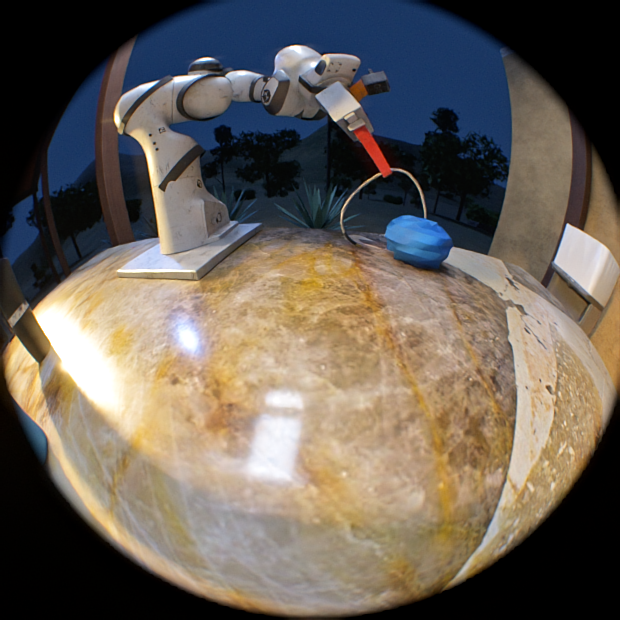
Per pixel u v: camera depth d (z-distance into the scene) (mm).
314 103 208
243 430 88
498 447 57
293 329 161
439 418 90
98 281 245
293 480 66
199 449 72
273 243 349
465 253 382
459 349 137
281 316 175
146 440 65
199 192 278
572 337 107
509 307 190
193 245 298
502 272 308
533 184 544
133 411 77
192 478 56
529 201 649
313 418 98
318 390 114
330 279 234
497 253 1164
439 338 150
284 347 144
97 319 148
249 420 94
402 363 130
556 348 105
